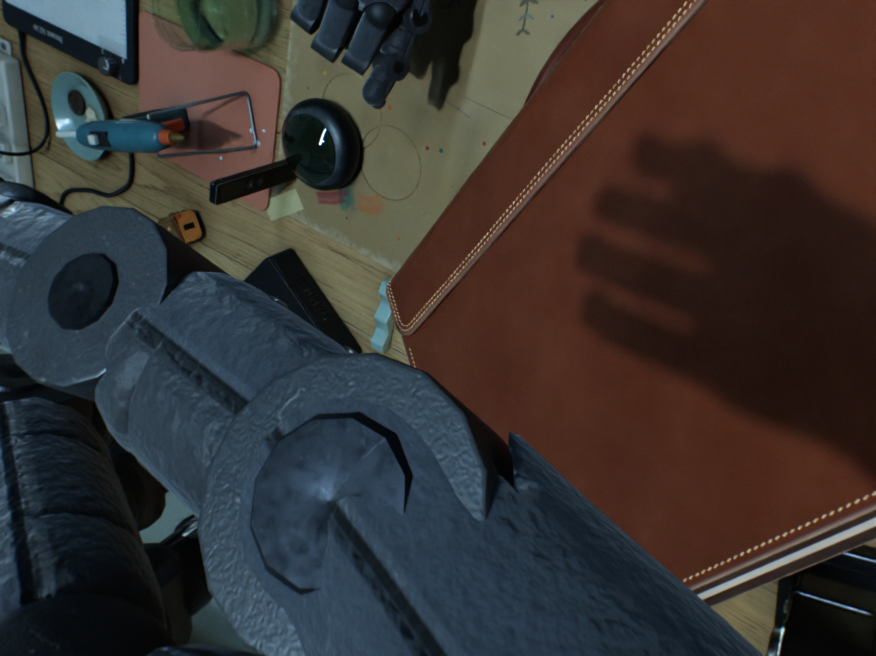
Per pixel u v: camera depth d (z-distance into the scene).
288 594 0.050
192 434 0.060
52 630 0.053
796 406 0.313
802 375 0.312
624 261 0.398
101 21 0.791
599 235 0.415
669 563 0.359
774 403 0.321
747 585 0.434
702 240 0.358
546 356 0.442
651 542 0.369
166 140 0.653
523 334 0.461
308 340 0.064
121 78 0.808
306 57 0.666
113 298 0.068
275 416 0.056
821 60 0.317
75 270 0.070
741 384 0.335
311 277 0.764
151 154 0.841
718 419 0.343
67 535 0.062
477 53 0.572
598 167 0.420
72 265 0.070
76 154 0.892
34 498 0.067
